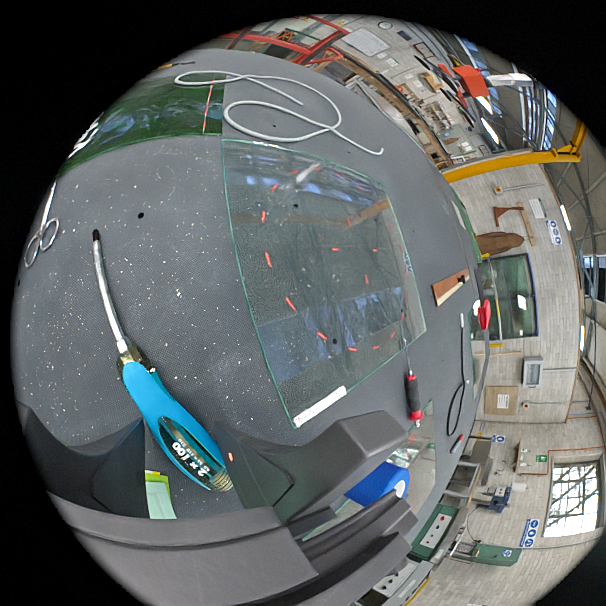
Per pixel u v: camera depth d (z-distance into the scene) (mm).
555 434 1750
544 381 2083
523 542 670
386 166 340
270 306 157
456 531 1066
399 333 293
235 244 136
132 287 82
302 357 177
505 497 1226
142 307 88
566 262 1388
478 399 898
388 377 267
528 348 2228
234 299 137
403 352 299
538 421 2217
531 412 2321
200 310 119
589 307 2359
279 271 164
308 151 188
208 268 122
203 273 119
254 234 147
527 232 1710
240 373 138
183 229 105
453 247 660
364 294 241
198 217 112
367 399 235
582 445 1125
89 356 57
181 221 103
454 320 531
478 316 923
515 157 1080
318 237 195
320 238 197
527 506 1096
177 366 106
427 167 680
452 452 502
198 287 117
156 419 74
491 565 660
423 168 606
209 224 119
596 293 1867
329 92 231
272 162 153
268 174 152
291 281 172
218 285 128
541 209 1374
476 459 1966
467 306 711
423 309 364
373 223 270
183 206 101
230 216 128
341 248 213
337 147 229
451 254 609
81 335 52
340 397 201
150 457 80
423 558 939
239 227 137
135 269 82
